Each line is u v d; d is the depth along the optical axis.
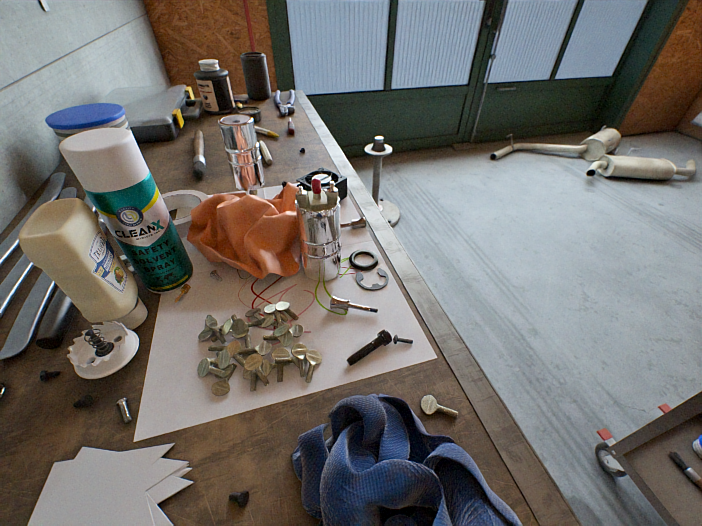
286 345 0.345
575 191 2.311
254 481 0.255
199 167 0.609
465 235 1.900
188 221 0.475
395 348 0.348
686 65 2.772
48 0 0.738
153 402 0.300
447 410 0.293
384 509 0.238
